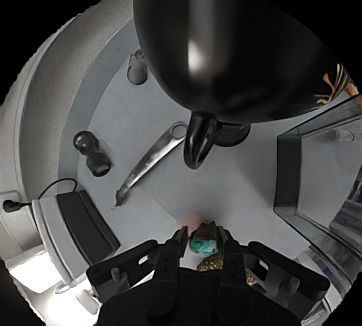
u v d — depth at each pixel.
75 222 0.164
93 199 0.239
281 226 0.109
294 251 0.101
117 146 0.181
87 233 0.171
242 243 0.130
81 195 0.221
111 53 0.117
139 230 0.189
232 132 0.087
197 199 0.144
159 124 0.147
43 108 0.090
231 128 0.079
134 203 0.183
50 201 0.137
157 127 0.149
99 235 0.191
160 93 0.140
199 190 0.141
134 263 0.055
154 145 0.141
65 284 0.071
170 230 0.165
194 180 0.142
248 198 0.122
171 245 0.073
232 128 0.079
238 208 0.127
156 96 0.142
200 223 0.146
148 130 0.154
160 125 0.147
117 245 0.207
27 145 0.092
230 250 0.060
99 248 0.169
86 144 0.162
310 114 0.074
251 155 0.114
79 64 0.092
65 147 0.189
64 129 0.160
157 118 0.147
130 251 0.062
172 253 0.056
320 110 0.064
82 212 0.194
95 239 0.177
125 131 0.170
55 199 0.151
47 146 0.147
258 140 0.109
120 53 0.130
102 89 0.175
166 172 0.153
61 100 0.118
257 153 0.111
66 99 0.127
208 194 0.138
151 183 0.164
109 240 0.201
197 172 0.139
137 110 0.157
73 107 0.147
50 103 0.098
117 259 0.050
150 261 0.070
